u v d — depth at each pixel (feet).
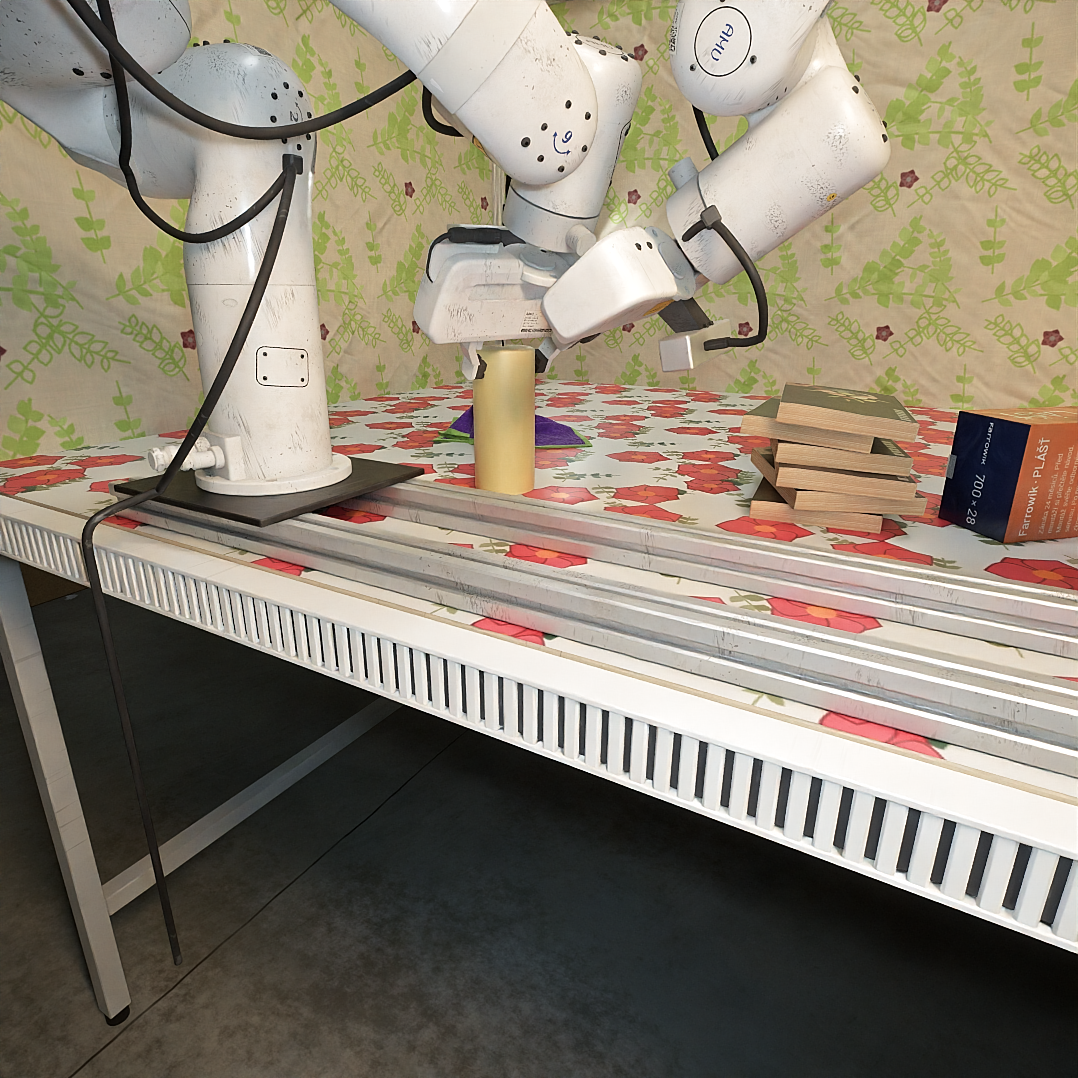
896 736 1.029
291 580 1.597
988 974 3.619
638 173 4.468
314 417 1.864
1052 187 3.477
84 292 2.793
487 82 1.247
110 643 1.696
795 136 1.425
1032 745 0.952
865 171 1.435
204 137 1.550
